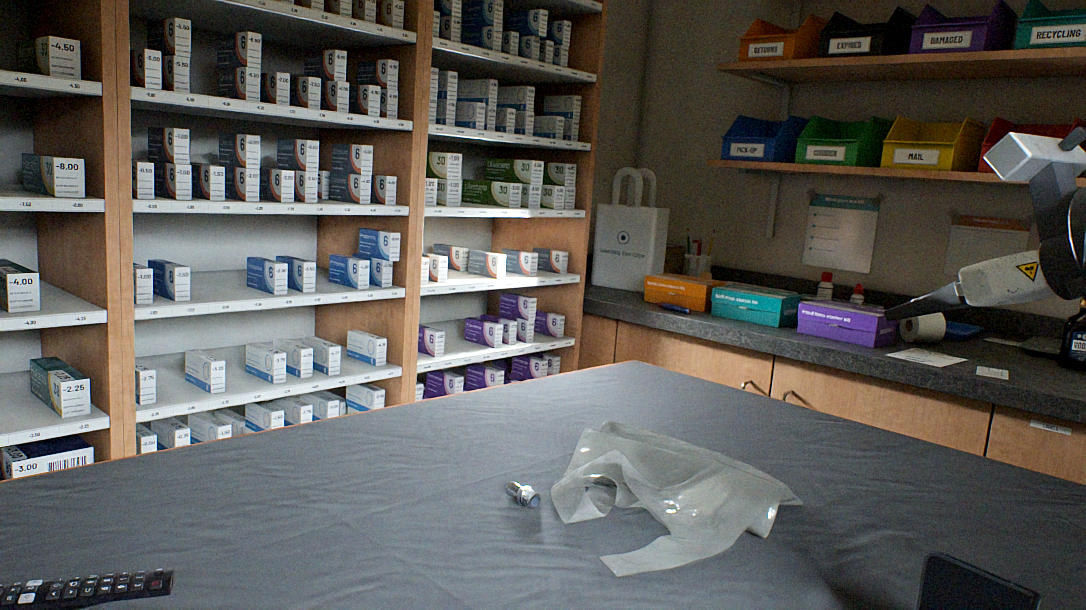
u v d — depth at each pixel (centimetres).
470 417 127.6
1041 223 56.3
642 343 189.2
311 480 98.2
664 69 245.8
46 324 106.7
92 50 108.3
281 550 80.4
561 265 190.4
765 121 220.6
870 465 118.9
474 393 141.4
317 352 146.8
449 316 205.2
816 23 197.4
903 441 131.9
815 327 166.1
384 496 95.1
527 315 183.9
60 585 67.3
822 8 210.9
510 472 105.7
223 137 130.8
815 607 77.0
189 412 123.8
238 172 128.0
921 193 197.7
